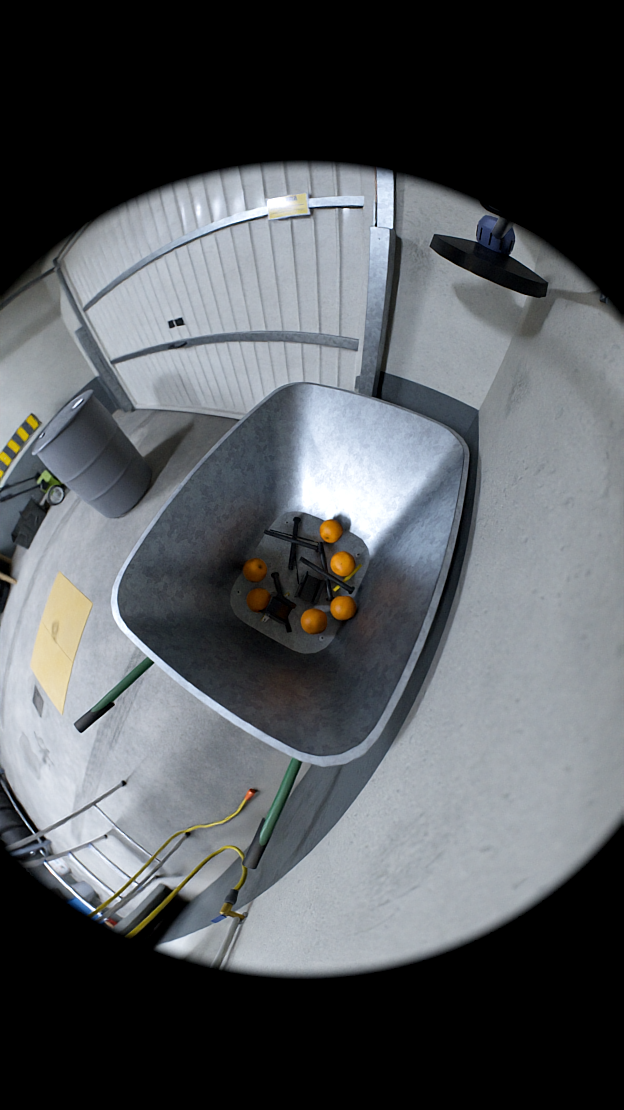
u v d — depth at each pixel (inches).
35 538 52.43
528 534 9.61
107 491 40.40
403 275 12.94
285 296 22.78
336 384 37.38
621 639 2.34
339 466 27.03
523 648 7.17
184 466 53.19
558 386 6.33
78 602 42.26
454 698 10.51
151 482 52.54
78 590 43.36
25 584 46.10
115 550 46.32
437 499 20.59
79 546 48.10
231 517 25.14
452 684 11.51
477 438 24.29
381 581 23.14
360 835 8.36
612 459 3.18
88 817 21.48
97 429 30.58
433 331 19.21
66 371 40.12
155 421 63.67
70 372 42.09
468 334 16.63
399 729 14.33
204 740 32.41
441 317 16.53
